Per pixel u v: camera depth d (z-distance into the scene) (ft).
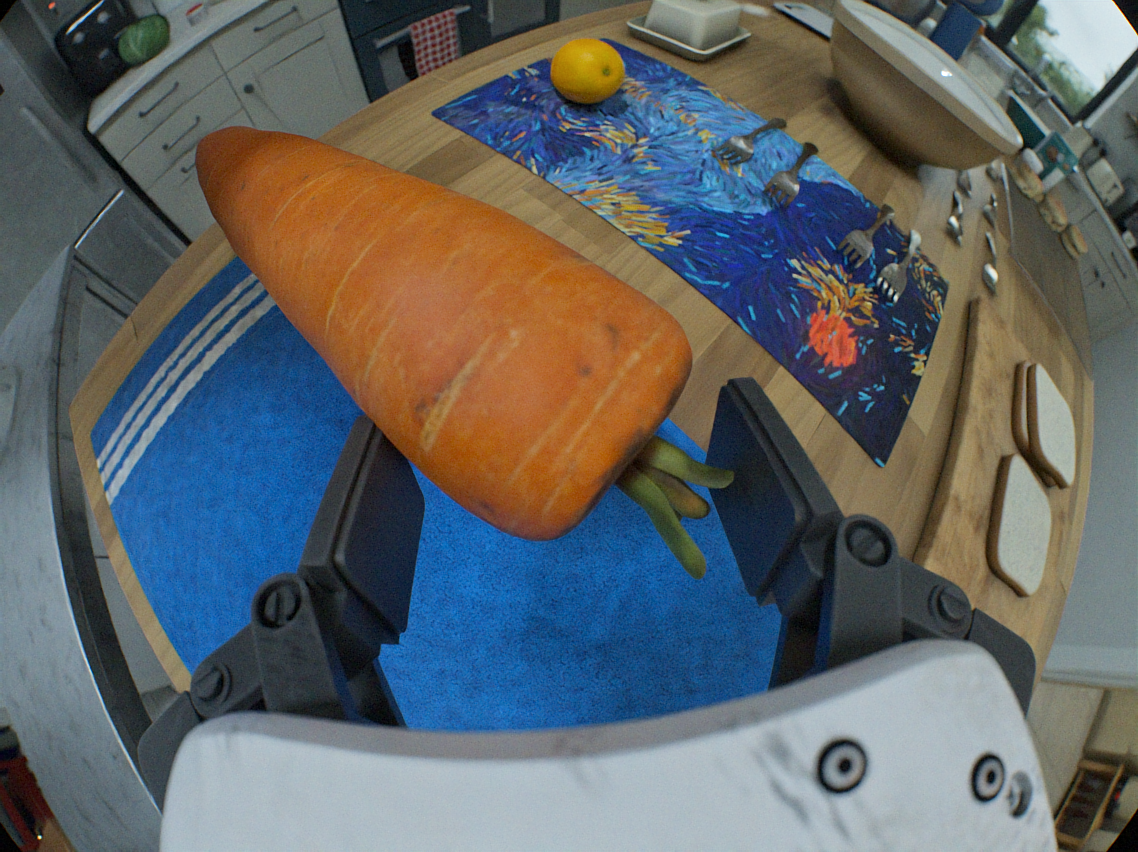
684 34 1.124
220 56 1.949
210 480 0.703
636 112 1.051
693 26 1.077
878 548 0.175
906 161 1.145
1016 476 0.703
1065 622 2.253
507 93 1.057
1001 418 0.792
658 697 0.647
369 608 0.221
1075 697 2.788
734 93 1.145
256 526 0.688
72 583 0.619
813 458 0.793
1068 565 0.731
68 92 1.059
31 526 0.602
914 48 0.957
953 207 1.119
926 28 2.886
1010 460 0.716
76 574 0.654
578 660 0.663
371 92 3.615
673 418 0.801
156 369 0.762
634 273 0.885
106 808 0.362
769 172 1.014
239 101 2.503
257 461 0.723
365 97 3.663
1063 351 0.993
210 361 0.774
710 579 0.709
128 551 0.634
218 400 0.751
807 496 0.197
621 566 0.711
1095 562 2.200
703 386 0.822
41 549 0.591
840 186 1.035
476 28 3.772
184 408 0.740
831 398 0.826
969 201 1.163
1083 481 0.826
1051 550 0.689
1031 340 0.972
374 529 0.236
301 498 0.710
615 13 1.311
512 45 1.170
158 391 0.747
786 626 0.219
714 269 0.895
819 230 0.964
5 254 1.052
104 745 0.457
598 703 0.642
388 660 0.643
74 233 1.665
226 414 0.744
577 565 0.708
